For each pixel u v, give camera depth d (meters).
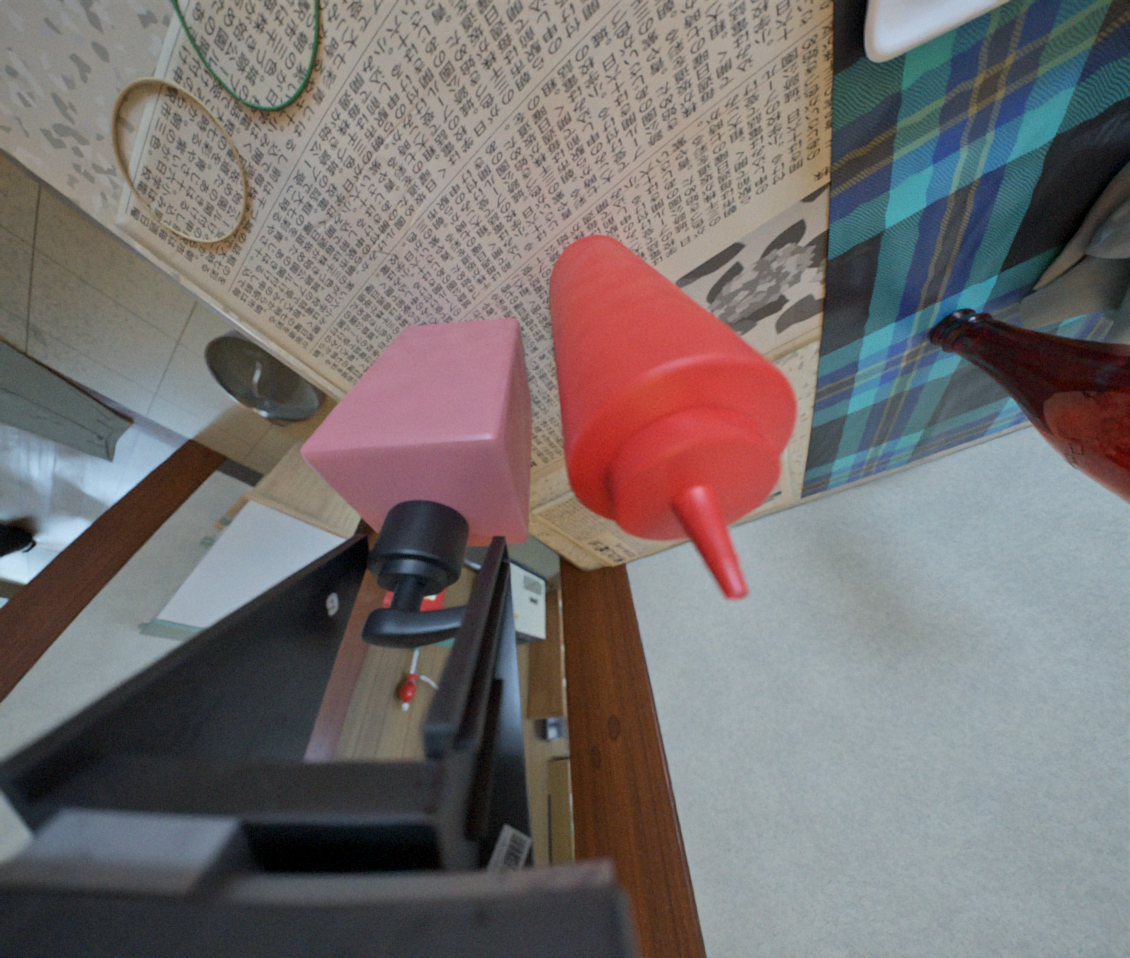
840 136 0.124
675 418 0.054
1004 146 0.124
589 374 0.065
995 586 0.243
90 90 0.099
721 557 0.050
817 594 0.315
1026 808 0.177
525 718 1.916
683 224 0.150
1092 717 0.180
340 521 1.107
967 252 0.159
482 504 0.122
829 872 0.210
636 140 0.125
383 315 0.176
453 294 0.169
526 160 0.129
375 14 0.095
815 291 0.177
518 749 0.078
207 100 0.106
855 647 0.276
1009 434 0.290
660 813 0.281
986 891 0.168
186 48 0.095
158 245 0.139
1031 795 0.178
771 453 0.052
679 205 0.144
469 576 2.007
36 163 0.111
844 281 0.171
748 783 0.265
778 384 0.053
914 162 0.130
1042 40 0.099
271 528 0.909
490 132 0.121
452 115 0.117
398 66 0.105
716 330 0.057
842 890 0.202
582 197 0.140
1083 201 0.139
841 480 0.331
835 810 0.227
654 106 0.117
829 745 0.250
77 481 1.169
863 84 0.112
